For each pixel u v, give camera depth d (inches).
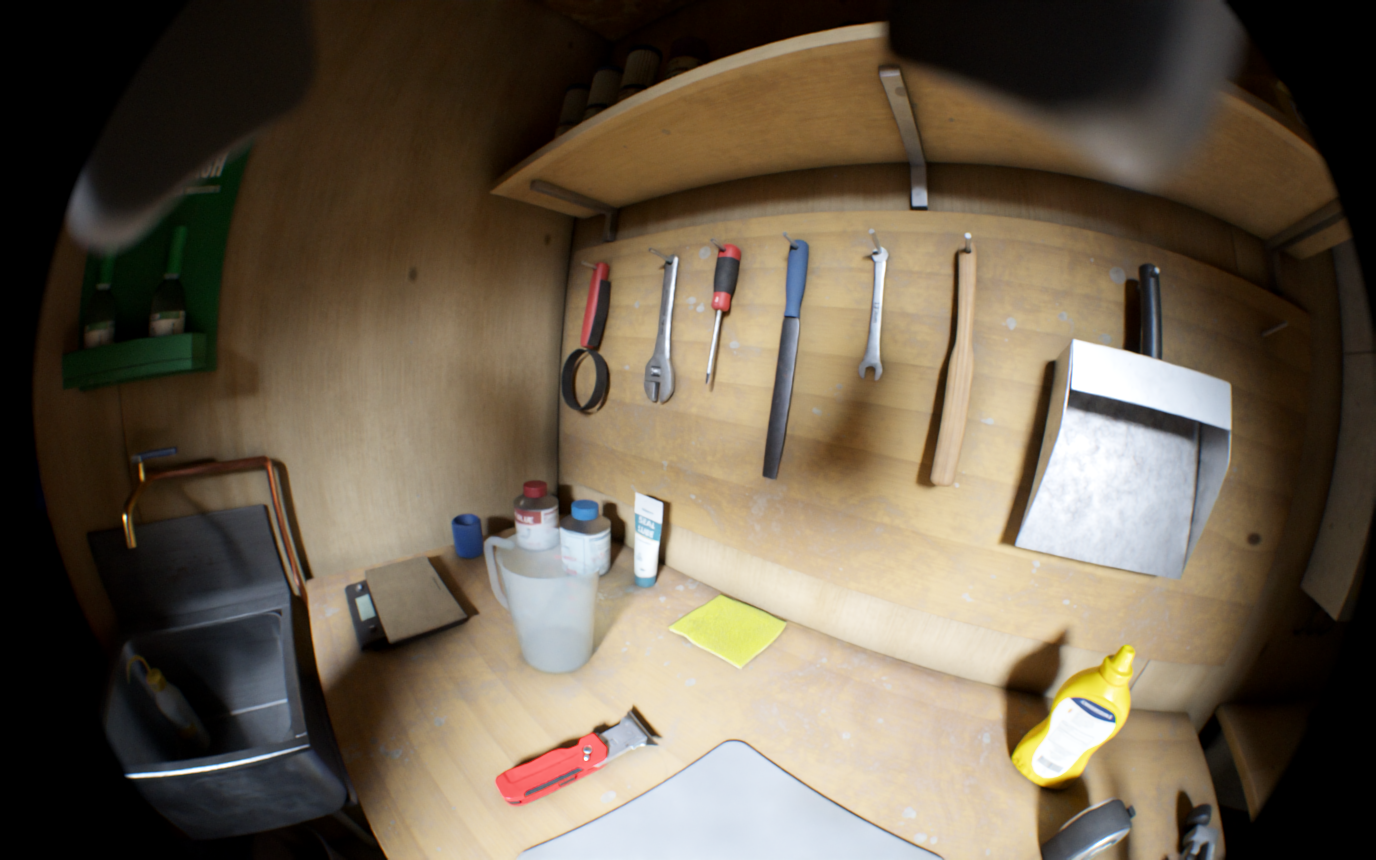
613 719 13.55
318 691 14.35
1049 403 12.38
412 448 23.45
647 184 22.67
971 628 15.66
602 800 9.36
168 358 5.70
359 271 17.55
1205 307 6.50
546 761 10.05
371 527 21.04
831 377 18.97
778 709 14.89
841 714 14.36
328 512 18.11
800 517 20.73
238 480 12.07
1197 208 5.45
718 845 7.84
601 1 20.00
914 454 16.83
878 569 18.25
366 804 5.33
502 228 25.66
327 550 17.97
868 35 7.41
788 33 16.98
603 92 20.11
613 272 27.55
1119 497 9.90
